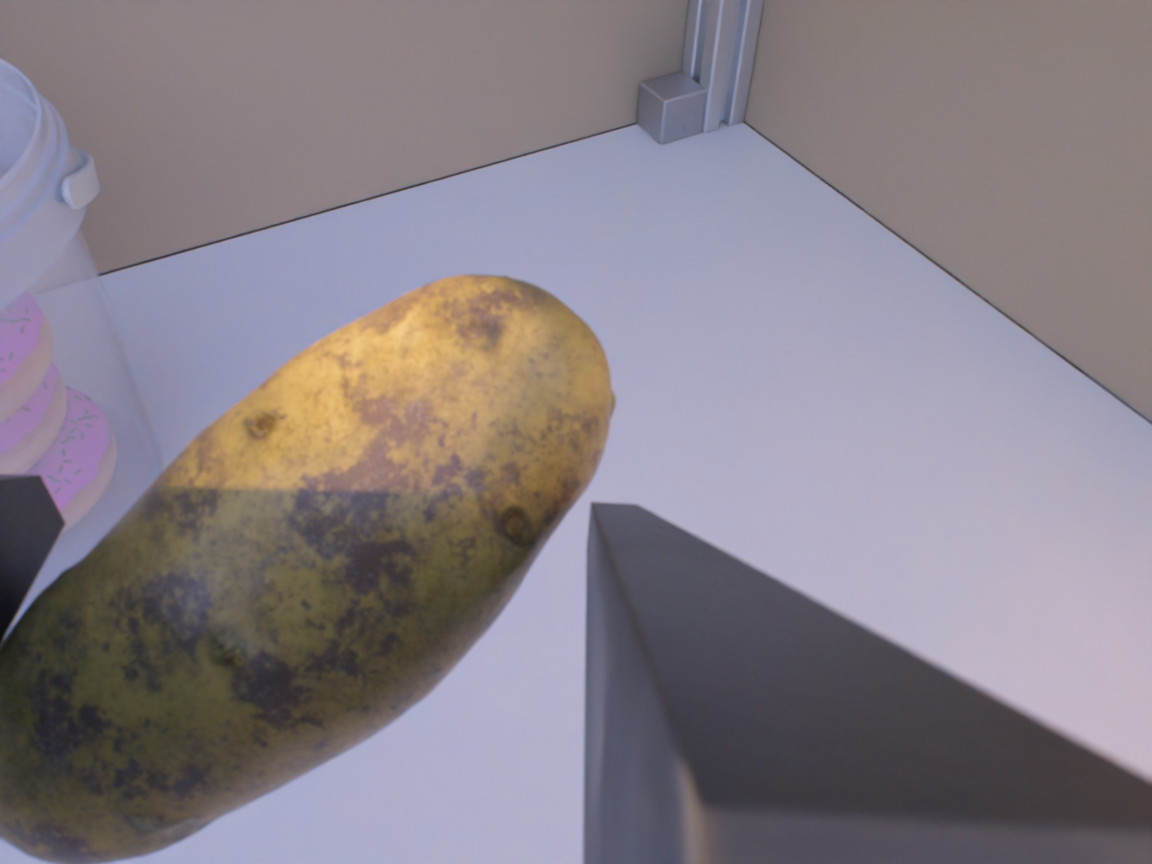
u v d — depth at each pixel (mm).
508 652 415
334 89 591
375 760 380
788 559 451
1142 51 450
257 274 596
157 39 520
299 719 109
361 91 601
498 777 376
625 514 112
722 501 475
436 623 112
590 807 91
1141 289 495
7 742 109
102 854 114
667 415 516
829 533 462
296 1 544
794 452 499
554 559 449
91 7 493
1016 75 514
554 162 693
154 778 108
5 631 117
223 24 532
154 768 107
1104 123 480
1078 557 455
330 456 109
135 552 110
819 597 437
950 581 444
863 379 539
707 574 74
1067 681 409
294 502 108
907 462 495
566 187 671
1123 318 510
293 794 370
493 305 118
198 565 107
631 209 653
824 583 442
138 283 588
